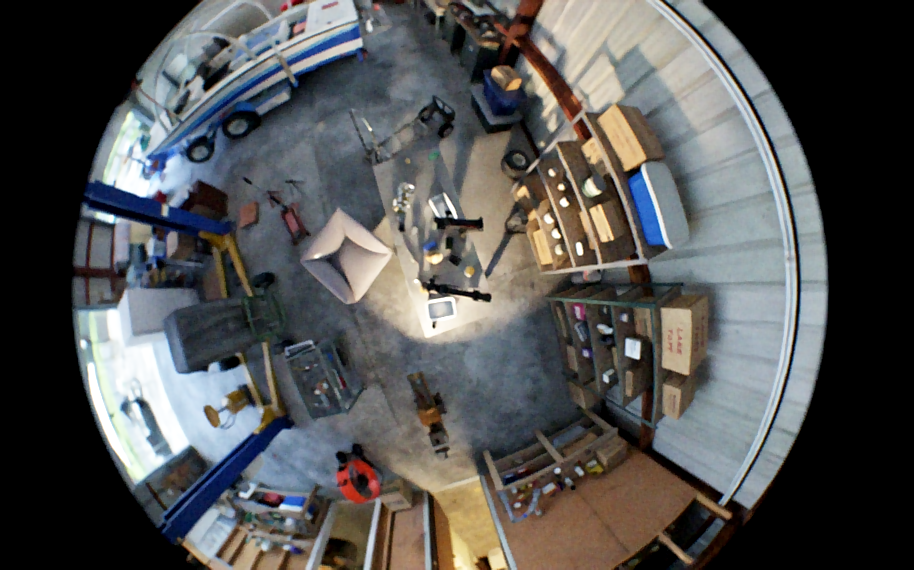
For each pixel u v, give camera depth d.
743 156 0.455
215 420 1.794
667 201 1.074
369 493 2.370
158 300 1.523
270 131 2.676
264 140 2.668
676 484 1.107
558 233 2.461
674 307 1.177
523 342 3.057
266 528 1.693
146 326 1.182
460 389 2.973
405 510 2.494
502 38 2.061
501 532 1.769
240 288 2.657
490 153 3.026
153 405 2.092
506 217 3.040
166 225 1.349
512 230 2.911
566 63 1.629
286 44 1.466
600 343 2.216
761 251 0.535
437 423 2.591
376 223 2.877
